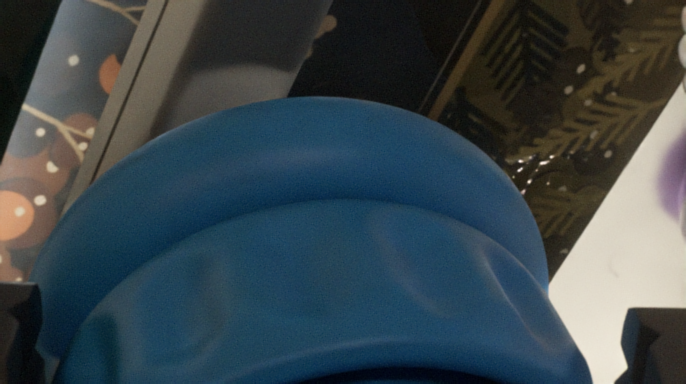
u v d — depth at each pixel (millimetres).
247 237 139
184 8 171
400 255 140
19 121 266
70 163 274
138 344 135
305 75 273
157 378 131
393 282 133
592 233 483
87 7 255
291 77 172
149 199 147
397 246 141
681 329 143
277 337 129
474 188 155
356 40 271
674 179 476
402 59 276
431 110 285
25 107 265
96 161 192
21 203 277
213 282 137
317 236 140
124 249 148
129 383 132
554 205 307
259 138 148
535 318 145
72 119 268
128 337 137
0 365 133
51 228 283
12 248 283
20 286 145
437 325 132
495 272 147
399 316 131
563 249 315
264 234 140
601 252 489
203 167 147
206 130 149
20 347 139
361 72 276
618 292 503
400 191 151
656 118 298
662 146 466
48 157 272
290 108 150
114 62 263
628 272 498
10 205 277
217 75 170
